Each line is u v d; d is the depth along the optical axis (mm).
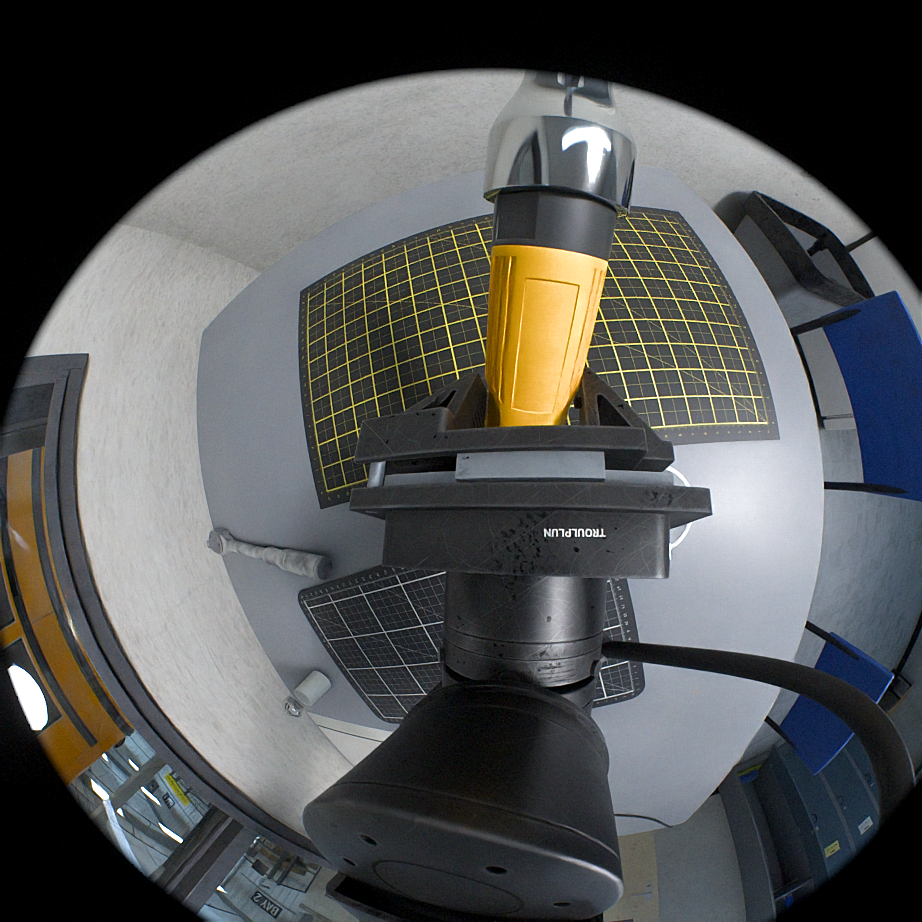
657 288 148
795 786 508
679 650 69
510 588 75
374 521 253
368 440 83
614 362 179
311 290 194
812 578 182
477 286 177
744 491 185
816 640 829
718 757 268
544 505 69
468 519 76
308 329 209
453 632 84
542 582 74
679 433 184
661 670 242
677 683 243
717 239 103
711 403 171
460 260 169
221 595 326
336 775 402
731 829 712
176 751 132
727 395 165
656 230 120
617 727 272
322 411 231
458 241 162
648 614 229
